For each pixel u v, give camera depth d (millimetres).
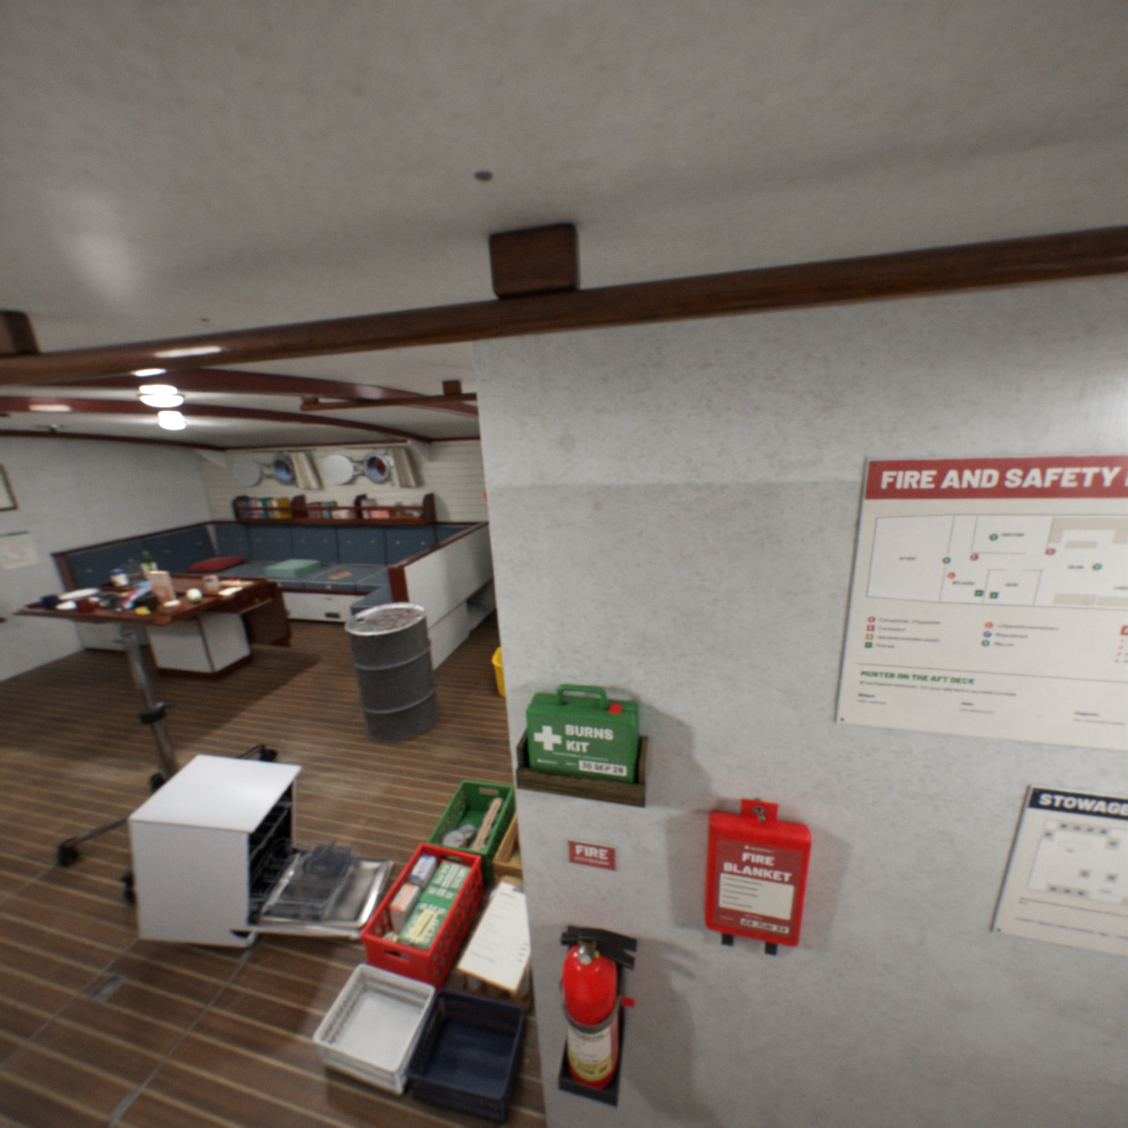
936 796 721
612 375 667
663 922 920
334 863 1866
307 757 2647
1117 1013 746
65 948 1688
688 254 479
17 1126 1248
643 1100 1079
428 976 1466
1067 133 275
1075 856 691
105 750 2787
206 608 3090
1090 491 569
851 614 674
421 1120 1226
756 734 764
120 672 3749
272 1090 1295
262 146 233
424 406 2263
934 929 783
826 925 832
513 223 363
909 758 715
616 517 722
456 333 412
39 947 1696
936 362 574
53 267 395
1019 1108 839
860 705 707
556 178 290
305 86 191
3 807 2374
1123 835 667
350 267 451
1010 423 573
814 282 337
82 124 205
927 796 724
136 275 432
